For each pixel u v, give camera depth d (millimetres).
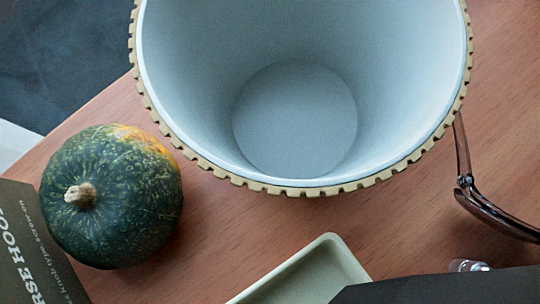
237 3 163
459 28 110
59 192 169
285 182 103
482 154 213
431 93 123
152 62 117
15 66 1407
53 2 1456
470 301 64
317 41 202
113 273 207
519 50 225
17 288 150
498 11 230
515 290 62
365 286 83
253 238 209
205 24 156
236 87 215
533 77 221
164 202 175
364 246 206
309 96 219
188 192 214
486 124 216
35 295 159
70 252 170
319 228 209
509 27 228
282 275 200
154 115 108
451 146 214
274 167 212
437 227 206
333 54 206
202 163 105
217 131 176
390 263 204
